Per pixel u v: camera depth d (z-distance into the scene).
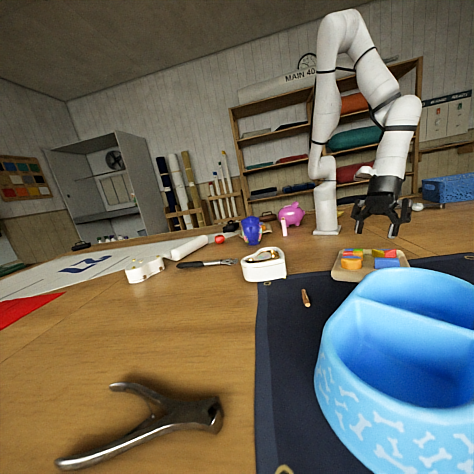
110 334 0.484
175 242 1.288
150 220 3.277
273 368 0.317
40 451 0.266
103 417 0.294
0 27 1.972
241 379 0.311
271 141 3.196
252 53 2.898
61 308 0.672
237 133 3.188
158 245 1.297
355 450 0.205
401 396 0.244
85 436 0.274
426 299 0.363
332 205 0.855
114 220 3.994
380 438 0.186
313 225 1.068
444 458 0.164
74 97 3.393
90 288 0.797
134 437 0.246
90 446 0.261
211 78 3.061
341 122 2.887
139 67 2.956
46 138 3.080
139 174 3.167
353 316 0.320
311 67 2.505
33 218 2.762
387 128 0.502
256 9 2.344
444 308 0.340
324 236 0.869
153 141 3.456
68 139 3.429
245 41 2.844
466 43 2.553
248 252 0.855
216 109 3.174
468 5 2.453
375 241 0.717
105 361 0.401
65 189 3.224
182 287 0.653
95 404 0.316
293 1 2.333
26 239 2.651
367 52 0.531
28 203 2.730
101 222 3.809
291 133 2.981
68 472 0.239
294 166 3.255
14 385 0.385
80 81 3.012
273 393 0.279
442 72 2.666
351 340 0.310
